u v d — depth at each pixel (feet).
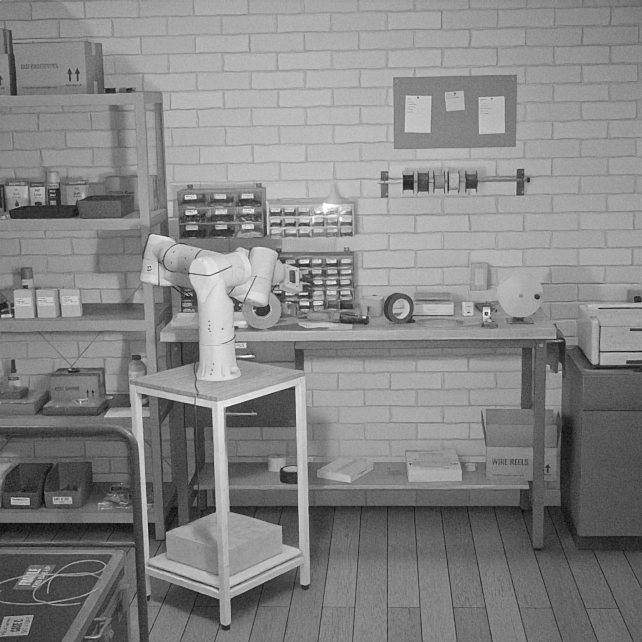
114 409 16.234
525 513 16.848
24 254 16.852
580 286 16.491
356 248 16.567
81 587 10.065
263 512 17.108
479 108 16.084
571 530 15.954
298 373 13.852
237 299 14.729
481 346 15.015
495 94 16.038
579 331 16.087
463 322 15.187
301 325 15.247
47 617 9.500
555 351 15.521
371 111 16.194
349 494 17.263
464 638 13.066
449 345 15.036
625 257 16.379
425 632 13.229
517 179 15.999
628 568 14.861
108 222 15.304
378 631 13.278
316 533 16.254
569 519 16.126
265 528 14.179
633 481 15.054
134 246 16.740
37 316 15.932
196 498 17.408
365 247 16.557
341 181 16.400
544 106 16.051
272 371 13.967
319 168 16.383
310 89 16.184
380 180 16.367
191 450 17.271
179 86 16.276
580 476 15.146
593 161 16.154
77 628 9.281
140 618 11.635
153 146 16.454
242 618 13.677
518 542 15.783
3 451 17.438
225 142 16.387
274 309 15.061
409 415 16.984
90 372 16.701
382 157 16.305
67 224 15.340
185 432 15.506
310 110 16.238
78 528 16.628
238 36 16.103
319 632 13.284
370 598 14.143
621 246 16.353
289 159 16.382
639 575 14.642
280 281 15.299
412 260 16.554
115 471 17.399
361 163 16.337
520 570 14.869
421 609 13.815
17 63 15.290
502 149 16.192
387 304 15.166
